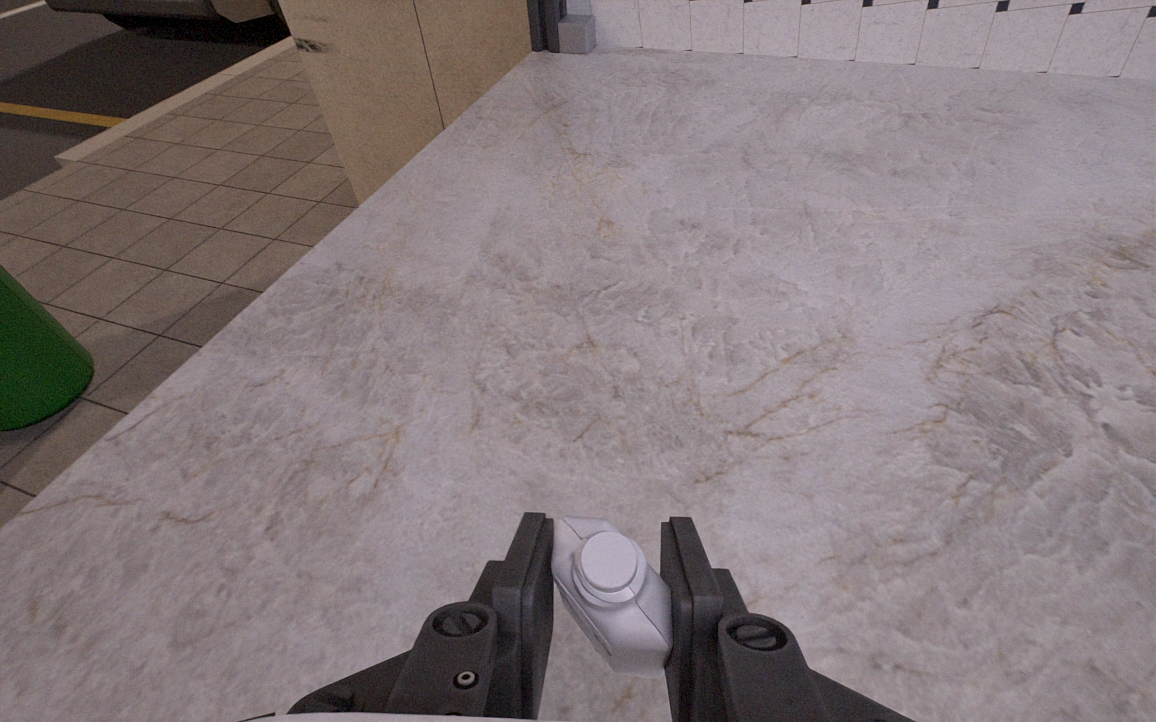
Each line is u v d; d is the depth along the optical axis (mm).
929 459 287
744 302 377
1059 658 223
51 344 1373
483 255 432
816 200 456
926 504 270
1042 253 393
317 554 272
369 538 276
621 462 297
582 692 225
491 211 474
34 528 292
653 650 105
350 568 266
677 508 277
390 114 1121
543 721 60
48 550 283
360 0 968
